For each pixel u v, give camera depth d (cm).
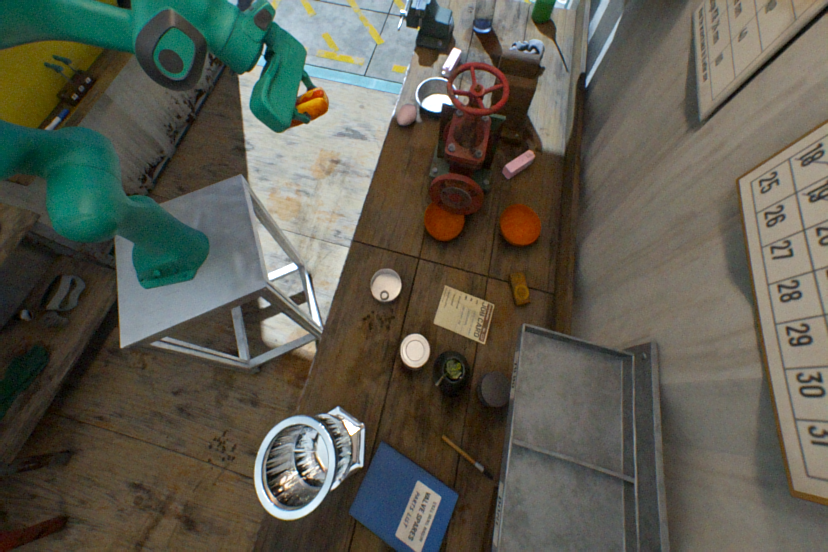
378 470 74.6
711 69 50.7
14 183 151.3
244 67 59.8
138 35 51.2
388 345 86.3
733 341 38.2
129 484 154.0
